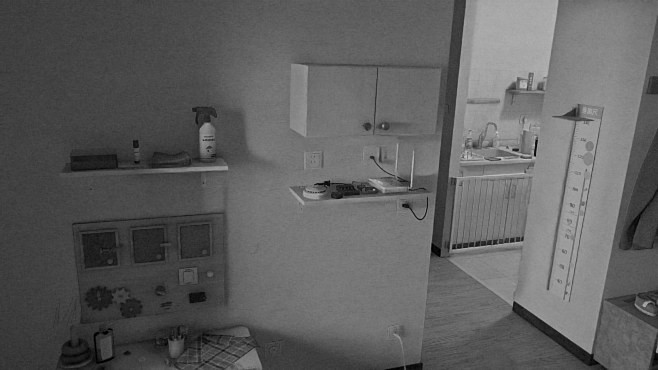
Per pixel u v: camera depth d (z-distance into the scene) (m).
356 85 2.062
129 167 1.946
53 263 2.078
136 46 1.971
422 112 2.196
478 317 3.540
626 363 2.809
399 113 2.161
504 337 3.304
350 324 2.653
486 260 4.508
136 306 2.217
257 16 2.093
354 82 2.056
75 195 2.038
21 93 1.883
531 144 4.823
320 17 2.181
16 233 2.002
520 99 5.140
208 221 2.229
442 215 4.475
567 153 3.104
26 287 2.068
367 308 2.663
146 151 2.085
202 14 2.020
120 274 2.167
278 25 2.130
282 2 2.111
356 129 2.113
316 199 2.158
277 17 2.120
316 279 2.514
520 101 5.146
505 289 3.972
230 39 2.081
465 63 4.114
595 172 2.917
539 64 5.106
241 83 2.142
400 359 2.829
